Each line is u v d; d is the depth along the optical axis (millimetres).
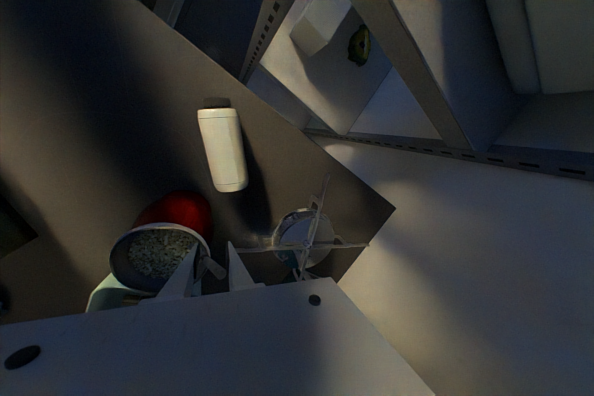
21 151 195
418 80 251
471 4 213
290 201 323
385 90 641
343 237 399
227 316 76
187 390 51
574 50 194
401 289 344
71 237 240
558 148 265
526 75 239
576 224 226
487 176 315
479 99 273
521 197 273
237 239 319
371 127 615
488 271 267
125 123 213
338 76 613
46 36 172
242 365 59
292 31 502
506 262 257
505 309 241
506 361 224
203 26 850
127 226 256
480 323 252
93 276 267
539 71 228
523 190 274
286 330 73
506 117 307
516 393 210
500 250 267
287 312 82
